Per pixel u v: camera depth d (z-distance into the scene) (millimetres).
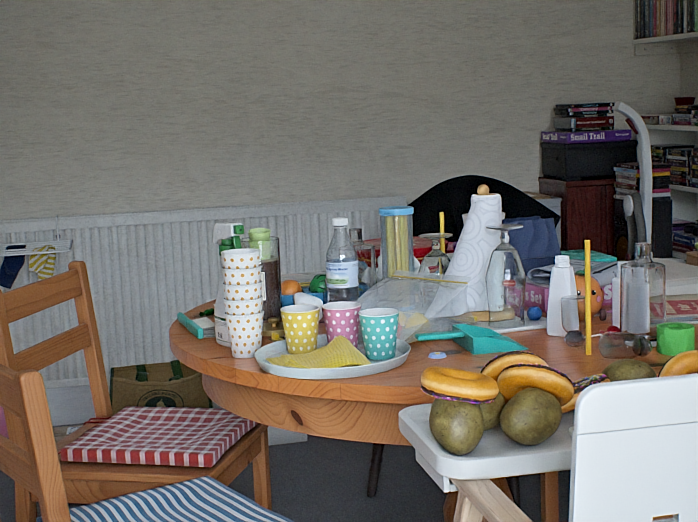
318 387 1848
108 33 4275
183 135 4383
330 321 2026
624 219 4326
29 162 4278
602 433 1147
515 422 1493
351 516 3334
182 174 4402
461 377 1546
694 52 4648
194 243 4359
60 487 1680
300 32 4424
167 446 2472
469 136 4621
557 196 4504
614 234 4475
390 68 4516
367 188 4562
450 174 4626
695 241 4249
